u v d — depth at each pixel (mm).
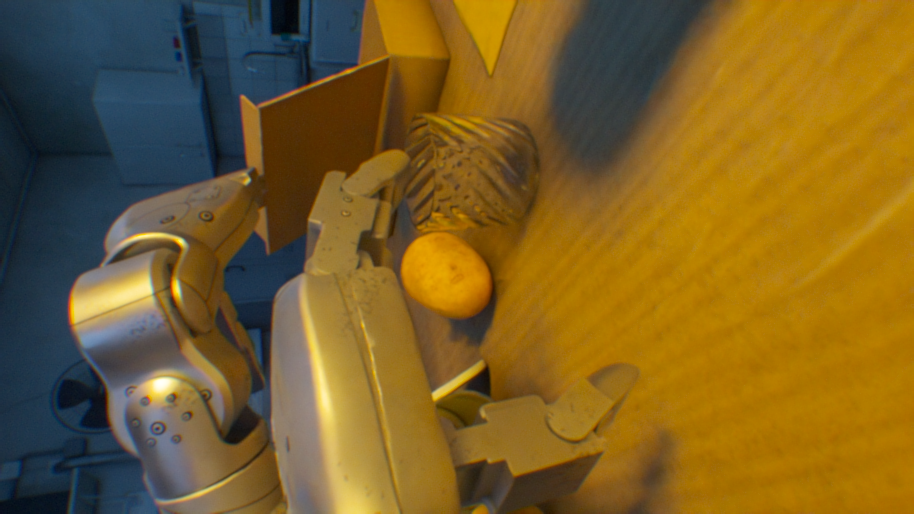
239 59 3387
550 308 366
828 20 174
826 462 182
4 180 3201
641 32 263
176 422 233
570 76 327
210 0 3032
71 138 3592
